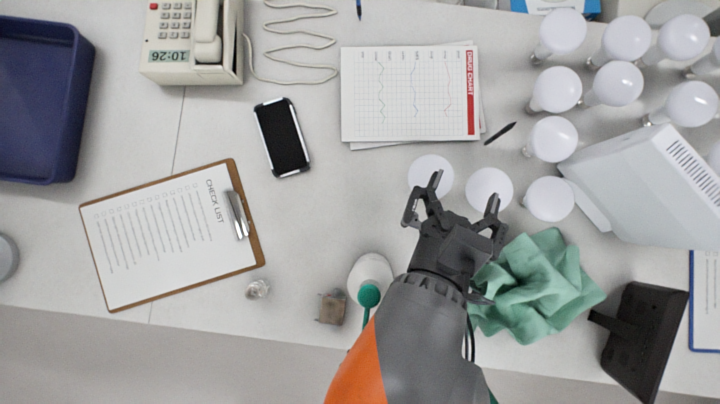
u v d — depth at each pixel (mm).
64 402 1626
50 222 610
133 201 607
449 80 608
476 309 522
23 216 610
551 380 1630
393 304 345
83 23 624
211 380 1630
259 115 605
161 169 614
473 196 506
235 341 1637
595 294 555
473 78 608
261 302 605
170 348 1636
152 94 619
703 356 601
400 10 625
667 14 773
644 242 529
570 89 507
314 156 615
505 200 505
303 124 617
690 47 513
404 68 609
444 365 301
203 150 615
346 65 609
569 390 1628
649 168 419
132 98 618
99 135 616
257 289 558
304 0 626
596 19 870
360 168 614
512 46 622
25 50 619
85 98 608
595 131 616
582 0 810
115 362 1633
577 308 561
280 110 605
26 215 610
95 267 604
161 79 589
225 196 598
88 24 624
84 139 616
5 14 624
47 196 612
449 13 625
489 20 624
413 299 338
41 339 1637
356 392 294
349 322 603
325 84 620
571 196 505
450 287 351
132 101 618
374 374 296
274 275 606
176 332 1638
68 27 574
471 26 624
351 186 612
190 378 1630
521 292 535
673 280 606
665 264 607
